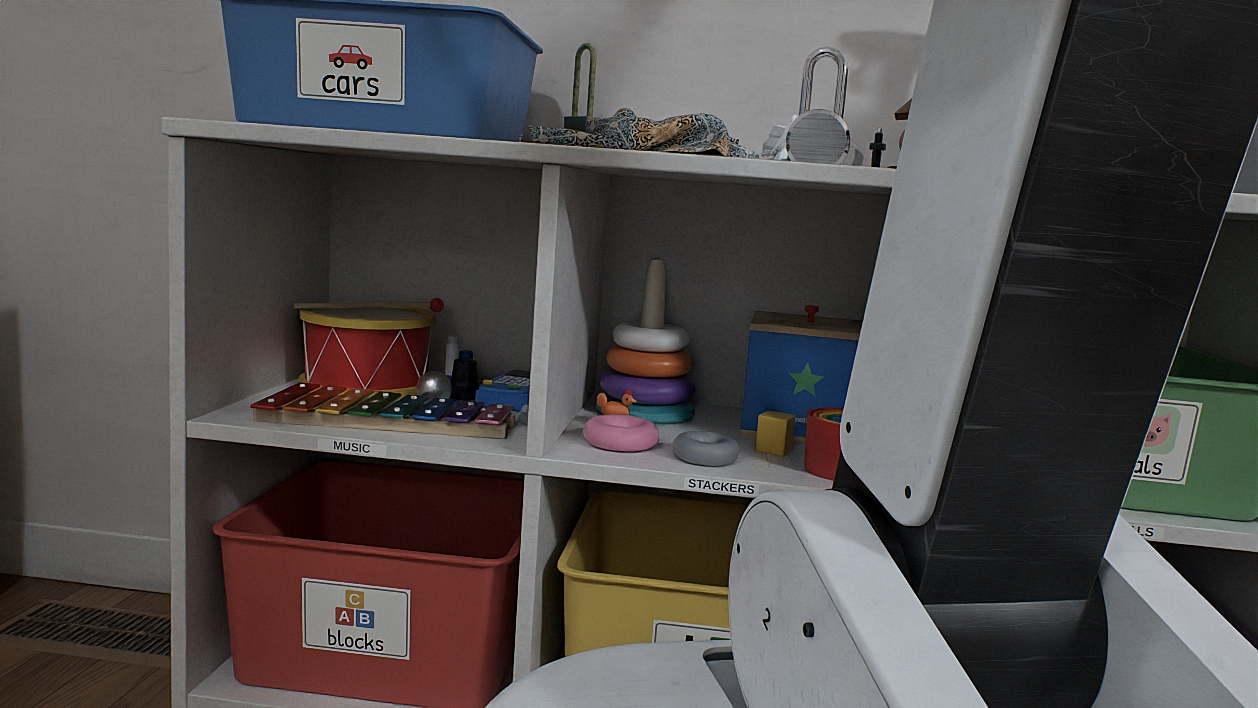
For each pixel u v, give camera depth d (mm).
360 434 1009
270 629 1064
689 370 1188
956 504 431
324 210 1294
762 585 509
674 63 1255
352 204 1308
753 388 1116
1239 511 929
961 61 413
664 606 1003
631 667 566
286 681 1077
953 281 413
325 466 1320
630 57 1260
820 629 438
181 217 972
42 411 1441
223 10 971
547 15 1264
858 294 1248
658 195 1258
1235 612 1039
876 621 411
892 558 459
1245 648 430
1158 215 394
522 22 1269
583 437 1066
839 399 1101
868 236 1235
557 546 1116
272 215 1153
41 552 1469
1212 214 400
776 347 1104
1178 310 416
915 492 438
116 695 1173
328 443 994
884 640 401
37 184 1385
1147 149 381
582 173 1050
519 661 1010
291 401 1109
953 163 416
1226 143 388
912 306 446
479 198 1287
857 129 1241
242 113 992
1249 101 383
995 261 393
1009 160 379
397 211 1303
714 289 1269
